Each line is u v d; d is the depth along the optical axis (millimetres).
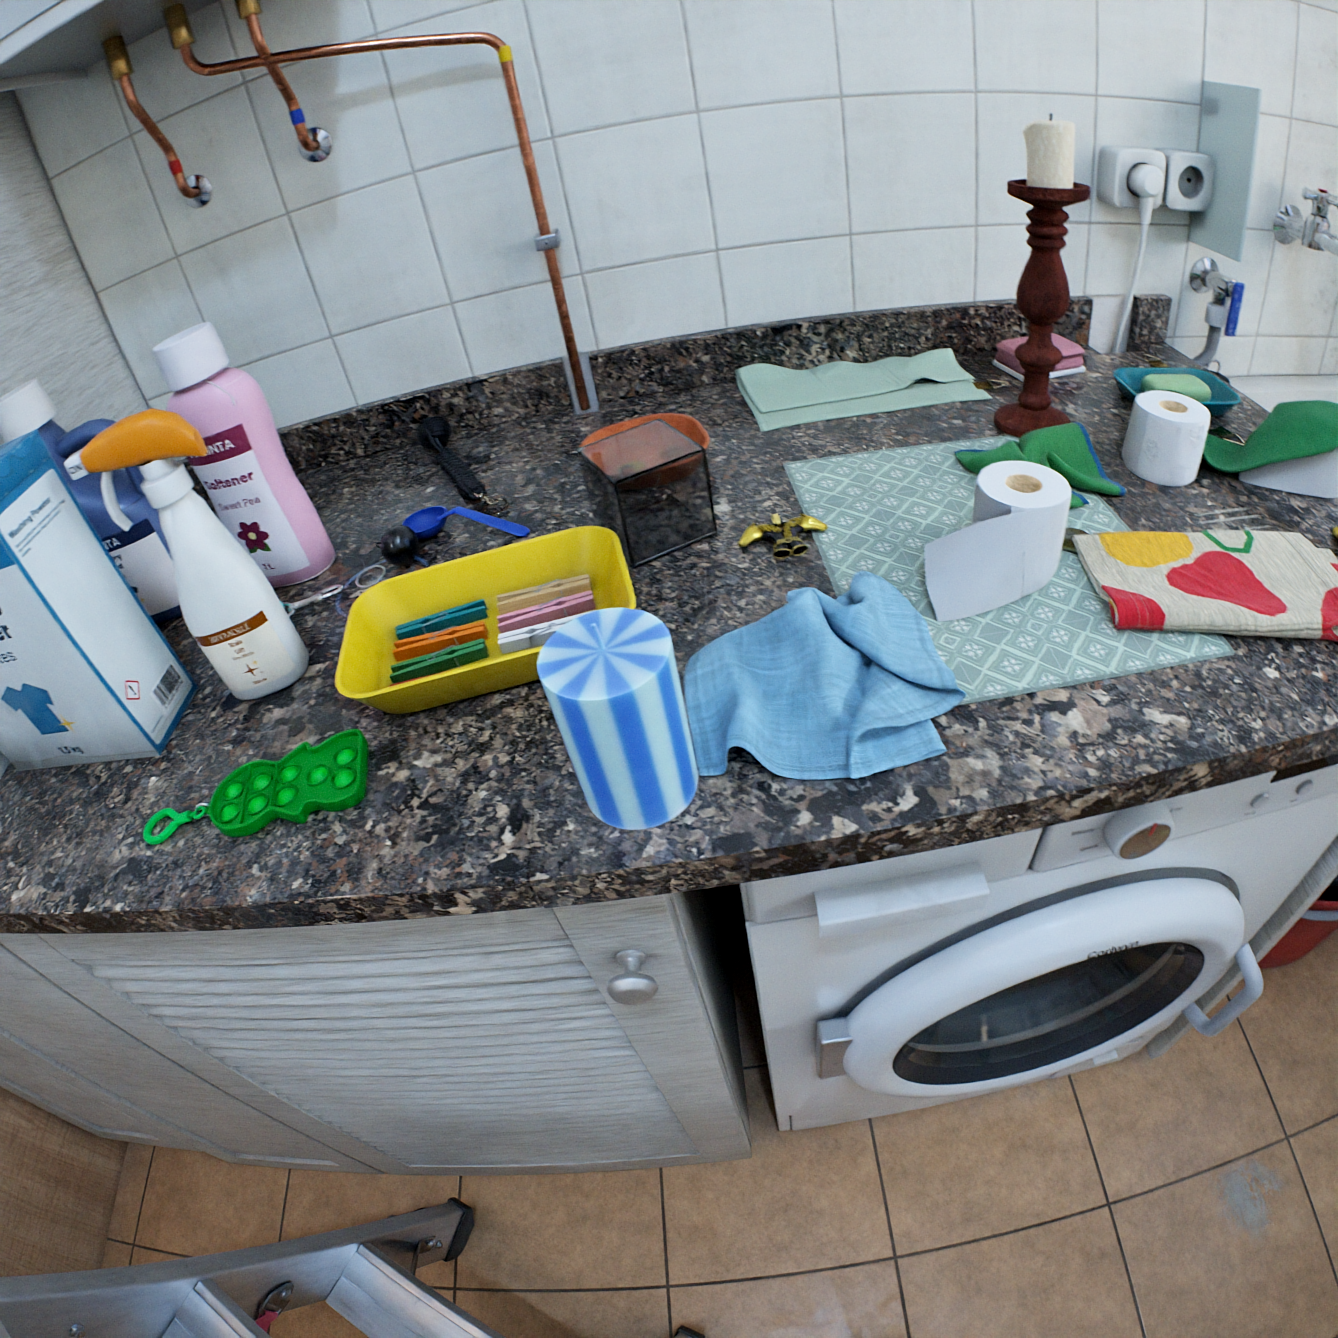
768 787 405
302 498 620
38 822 472
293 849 421
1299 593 429
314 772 453
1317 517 500
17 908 410
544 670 350
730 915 1324
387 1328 650
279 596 644
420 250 712
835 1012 669
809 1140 1010
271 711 522
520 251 725
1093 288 767
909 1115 1010
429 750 466
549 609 531
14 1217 771
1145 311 768
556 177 674
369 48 531
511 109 602
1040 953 534
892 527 564
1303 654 401
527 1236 953
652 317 787
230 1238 956
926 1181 931
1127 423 646
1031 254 554
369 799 442
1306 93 569
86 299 666
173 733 523
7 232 532
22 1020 630
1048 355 597
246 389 538
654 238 726
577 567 565
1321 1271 660
